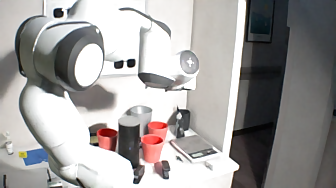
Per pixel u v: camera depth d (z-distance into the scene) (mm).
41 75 507
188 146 1501
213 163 1408
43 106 497
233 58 1403
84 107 1510
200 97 1685
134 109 1642
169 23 1625
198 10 1626
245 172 3130
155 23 834
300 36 2169
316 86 2076
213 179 1361
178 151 1491
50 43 469
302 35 2149
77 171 689
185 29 1686
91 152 708
